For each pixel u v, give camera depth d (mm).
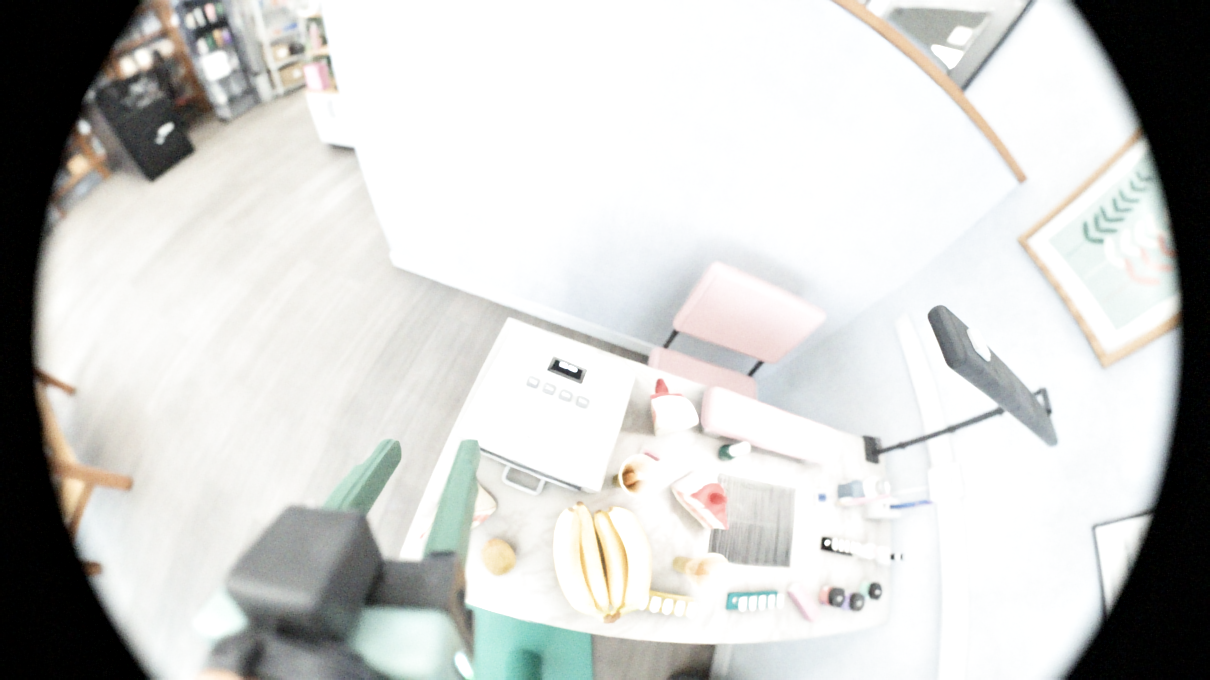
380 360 1177
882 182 581
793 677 539
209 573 477
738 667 735
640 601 341
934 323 172
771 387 1387
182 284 940
